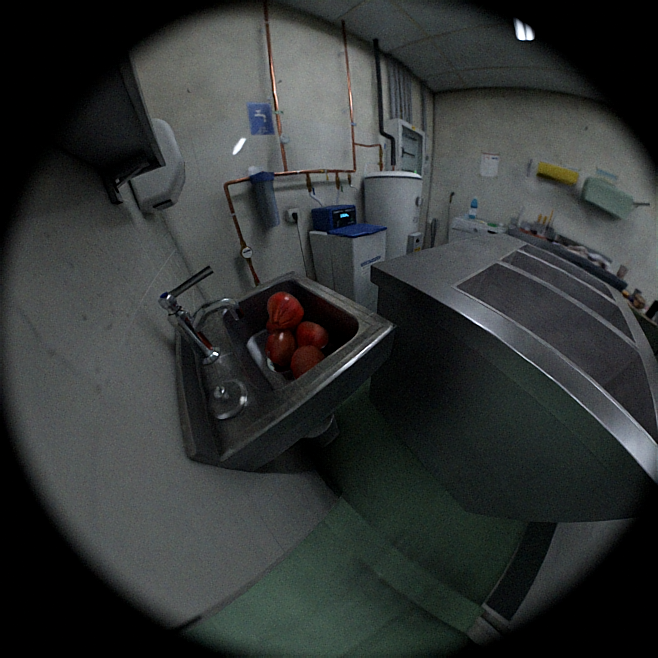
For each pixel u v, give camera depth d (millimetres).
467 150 1276
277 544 116
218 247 832
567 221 892
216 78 280
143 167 147
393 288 389
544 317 345
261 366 413
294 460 524
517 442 215
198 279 214
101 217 103
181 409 159
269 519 150
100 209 99
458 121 1098
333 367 255
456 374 320
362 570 380
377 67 556
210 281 890
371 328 312
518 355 190
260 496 182
